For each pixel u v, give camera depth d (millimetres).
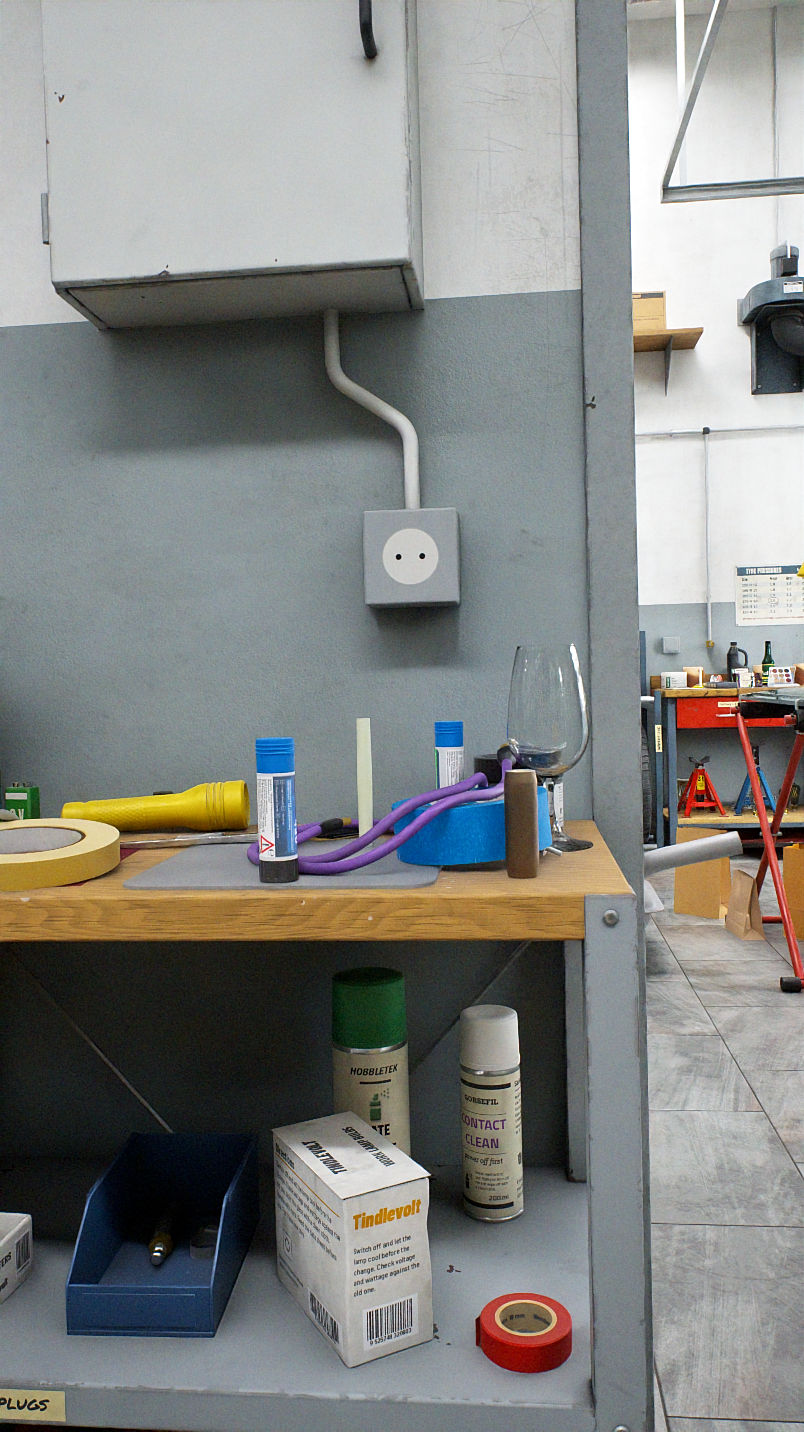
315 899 689
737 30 5731
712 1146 2199
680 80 4836
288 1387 708
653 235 5816
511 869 724
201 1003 1061
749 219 5761
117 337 1044
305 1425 702
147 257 919
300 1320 782
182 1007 1063
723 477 5825
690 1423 1394
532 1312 762
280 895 692
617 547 993
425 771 1029
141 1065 1069
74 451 1053
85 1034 1047
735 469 5817
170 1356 744
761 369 5778
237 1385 712
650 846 5437
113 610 1055
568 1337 730
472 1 997
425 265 1011
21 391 1056
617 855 1004
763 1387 1460
